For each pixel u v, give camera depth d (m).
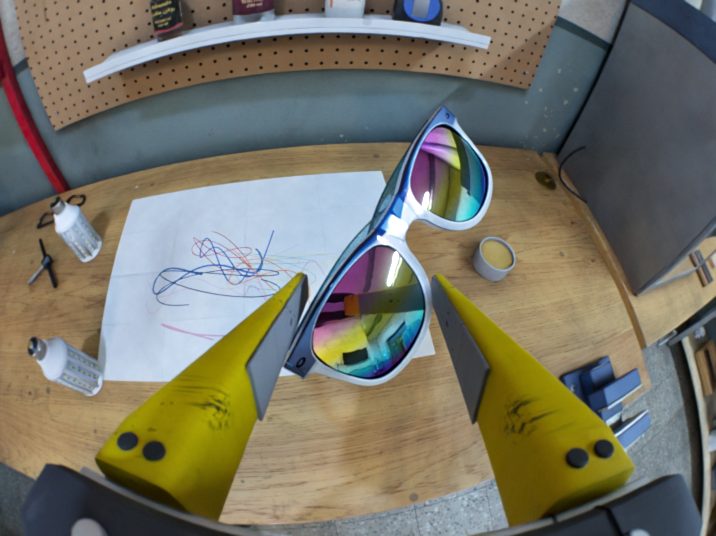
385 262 0.123
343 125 0.607
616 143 0.479
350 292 0.120
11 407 0.257
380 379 0.130
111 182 0.534
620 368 0.403
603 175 0.541
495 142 0.694
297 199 0.530
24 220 0.464
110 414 0.312
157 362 0.364
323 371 0.122
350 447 0.338
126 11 0.270
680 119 0.290
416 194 0.129
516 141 0.696
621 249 0.520
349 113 0.584
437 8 0.341
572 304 0.465
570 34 0.421
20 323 0.342
